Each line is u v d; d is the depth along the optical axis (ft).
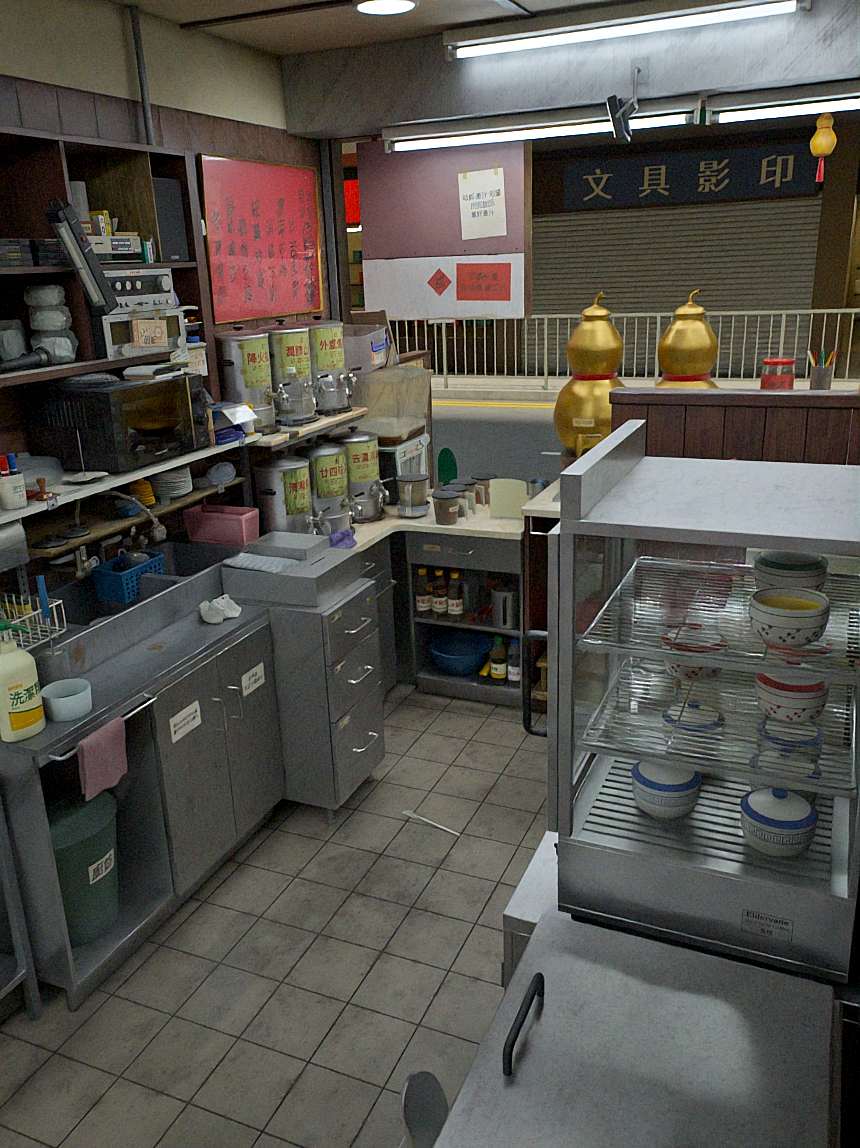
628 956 4.511
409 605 13.583
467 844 10.120
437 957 8.523
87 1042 7.778
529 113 11.735
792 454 7.102
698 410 7.278
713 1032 4.067
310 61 12.413
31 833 7.500
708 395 7.196
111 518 9.450
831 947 4.399
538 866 5.463
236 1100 7.181
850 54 10.057
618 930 4.932
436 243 13.503
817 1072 3.862
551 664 4.546
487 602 13.736
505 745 12.112
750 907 4.504
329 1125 6.943
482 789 11.141
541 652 13.140
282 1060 7.513
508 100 11.563
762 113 11.006
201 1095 7.238
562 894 4.922
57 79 9.220
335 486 11.778
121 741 7.749
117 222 9.837
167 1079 7.393
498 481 12.525
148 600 9.209
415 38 11.789
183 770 8.854
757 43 10.357
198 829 9.165
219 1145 6.831
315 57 12.370
